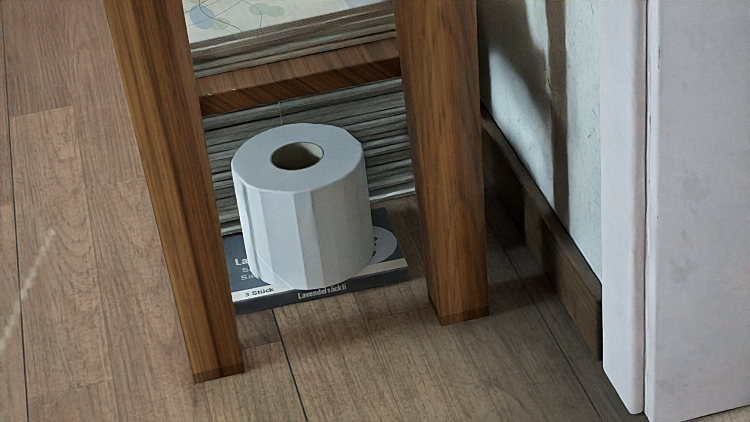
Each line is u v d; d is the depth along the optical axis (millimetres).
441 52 1017
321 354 1139
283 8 1089
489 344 1129
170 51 966
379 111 1265
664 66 870
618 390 1059
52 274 1266
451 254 1116
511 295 1178
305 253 1166
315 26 1077
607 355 1067
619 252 986
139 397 1116
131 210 1341
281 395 1102
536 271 1202
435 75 1026
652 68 879
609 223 994
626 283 986
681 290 968
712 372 1015
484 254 1124
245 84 1058
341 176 1146
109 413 1104
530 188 1198
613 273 1010
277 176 1155
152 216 1329
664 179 915
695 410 1031
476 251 1121
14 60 1625
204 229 1049
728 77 886
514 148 1252
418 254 1238
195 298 1080
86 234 1314
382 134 1277
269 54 1077
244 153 1189
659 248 944
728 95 893
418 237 1260
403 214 1292
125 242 1297
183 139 1005
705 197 931
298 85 1065
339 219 1160
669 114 890
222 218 1277
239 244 1252
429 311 1171
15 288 1254
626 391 1039
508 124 1254
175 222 1040
